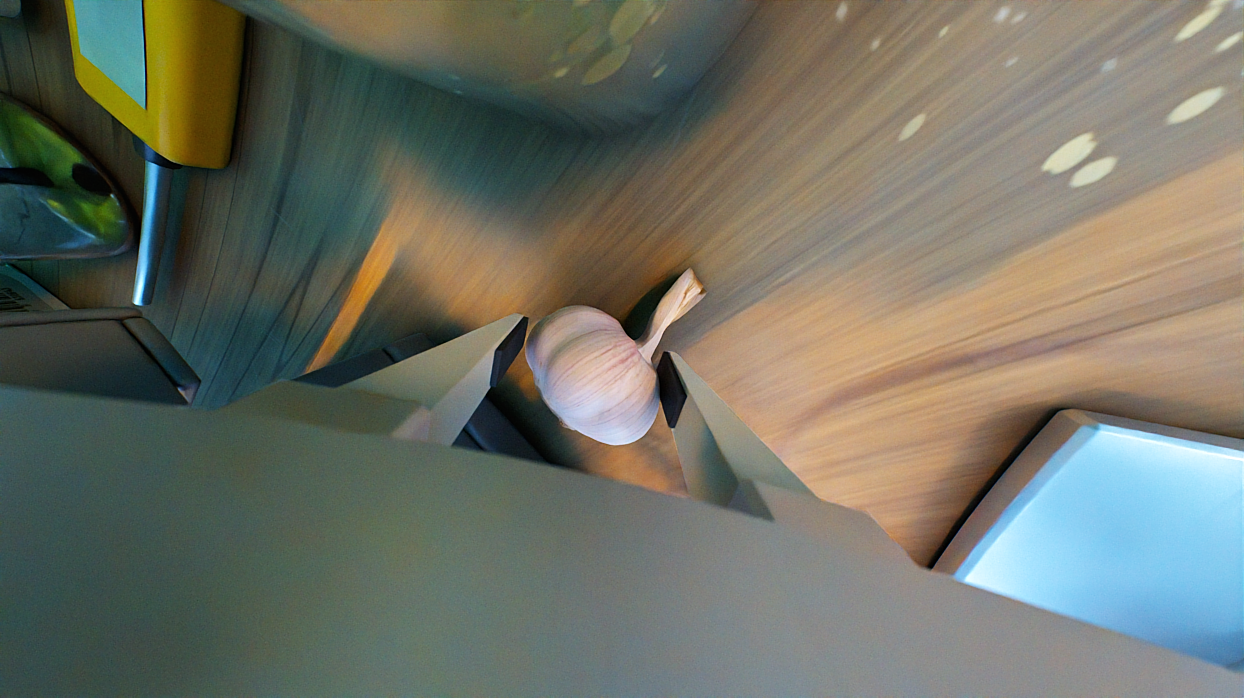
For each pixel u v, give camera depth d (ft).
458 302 0.549
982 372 0.352
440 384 0.216
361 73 0.460
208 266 0.718
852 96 0.311
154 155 0.574
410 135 0.467
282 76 0.501
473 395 0.267
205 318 0.792
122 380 0.347
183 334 0.841
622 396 0.322
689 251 0.394
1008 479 0.366
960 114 0.298
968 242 0.321
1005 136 0.296
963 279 0.331
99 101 0.536
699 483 0.248
